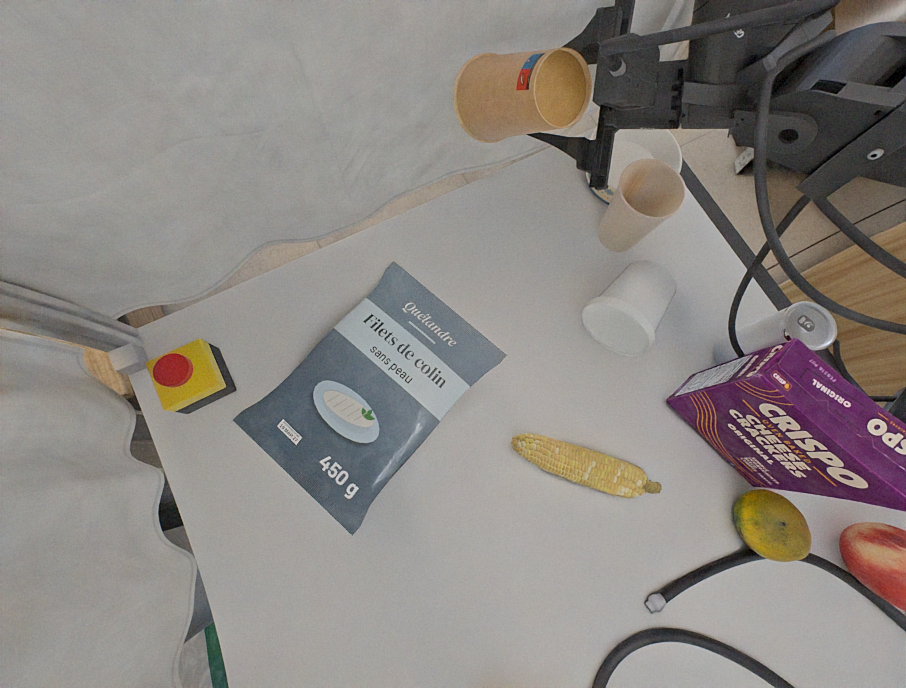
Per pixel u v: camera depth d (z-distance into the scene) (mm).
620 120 447
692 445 655
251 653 554
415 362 616
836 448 457
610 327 645
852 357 1445
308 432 592
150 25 370
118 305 630
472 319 684
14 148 397
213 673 756
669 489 636
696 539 621
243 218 613
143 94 416
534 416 651
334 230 697
